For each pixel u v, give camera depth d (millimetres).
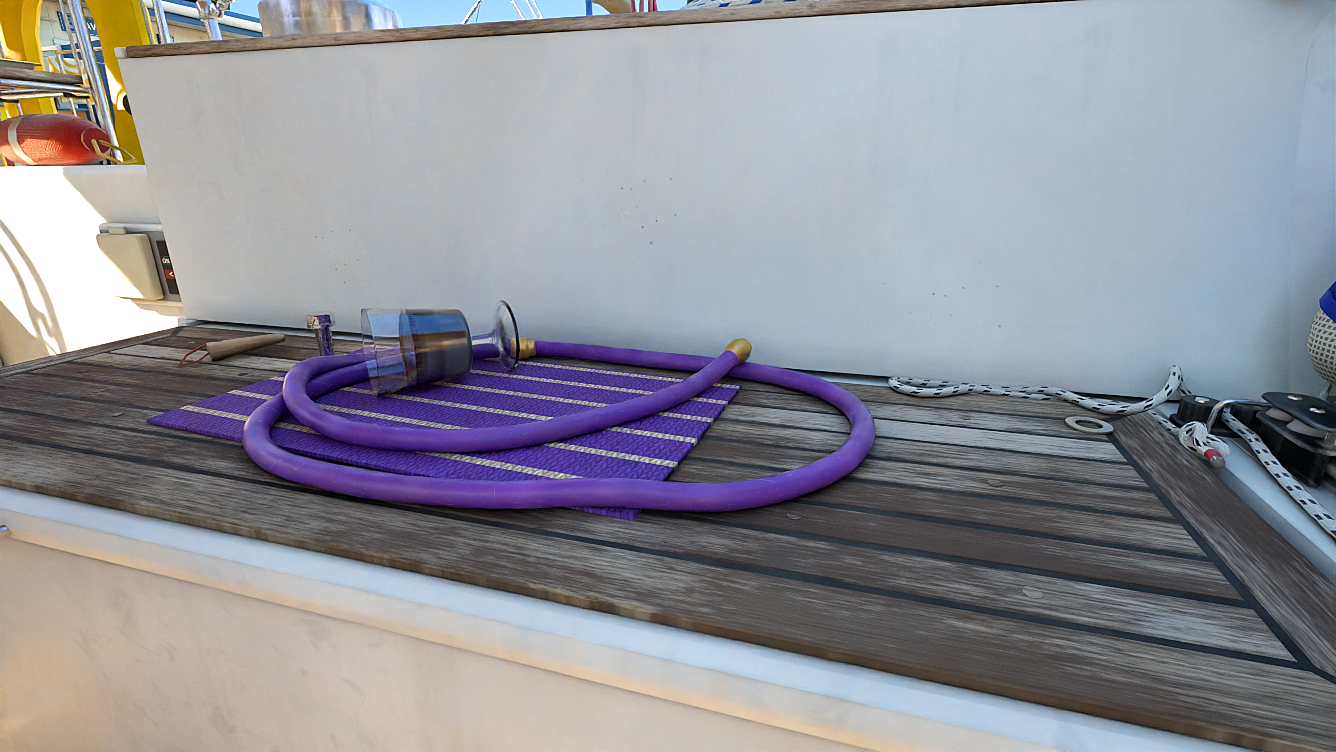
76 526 407
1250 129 545
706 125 659
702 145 663
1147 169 565
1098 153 573
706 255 680
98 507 420
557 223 720
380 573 349
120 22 1469
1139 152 566
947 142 605
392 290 801
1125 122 566
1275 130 540
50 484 435
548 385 613
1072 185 580
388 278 799
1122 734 246
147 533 394
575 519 386
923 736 259
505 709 347
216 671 424
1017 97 586
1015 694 261
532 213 727
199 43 773
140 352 752
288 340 799
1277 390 547
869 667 279
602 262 712
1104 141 571
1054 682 261
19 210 1332
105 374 672
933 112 604
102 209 1257
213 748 455
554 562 344
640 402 521
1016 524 376
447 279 774
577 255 719
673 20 644
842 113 623
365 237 795
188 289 904
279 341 753
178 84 803
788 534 370
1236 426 492
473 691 351
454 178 742
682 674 289
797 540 362
